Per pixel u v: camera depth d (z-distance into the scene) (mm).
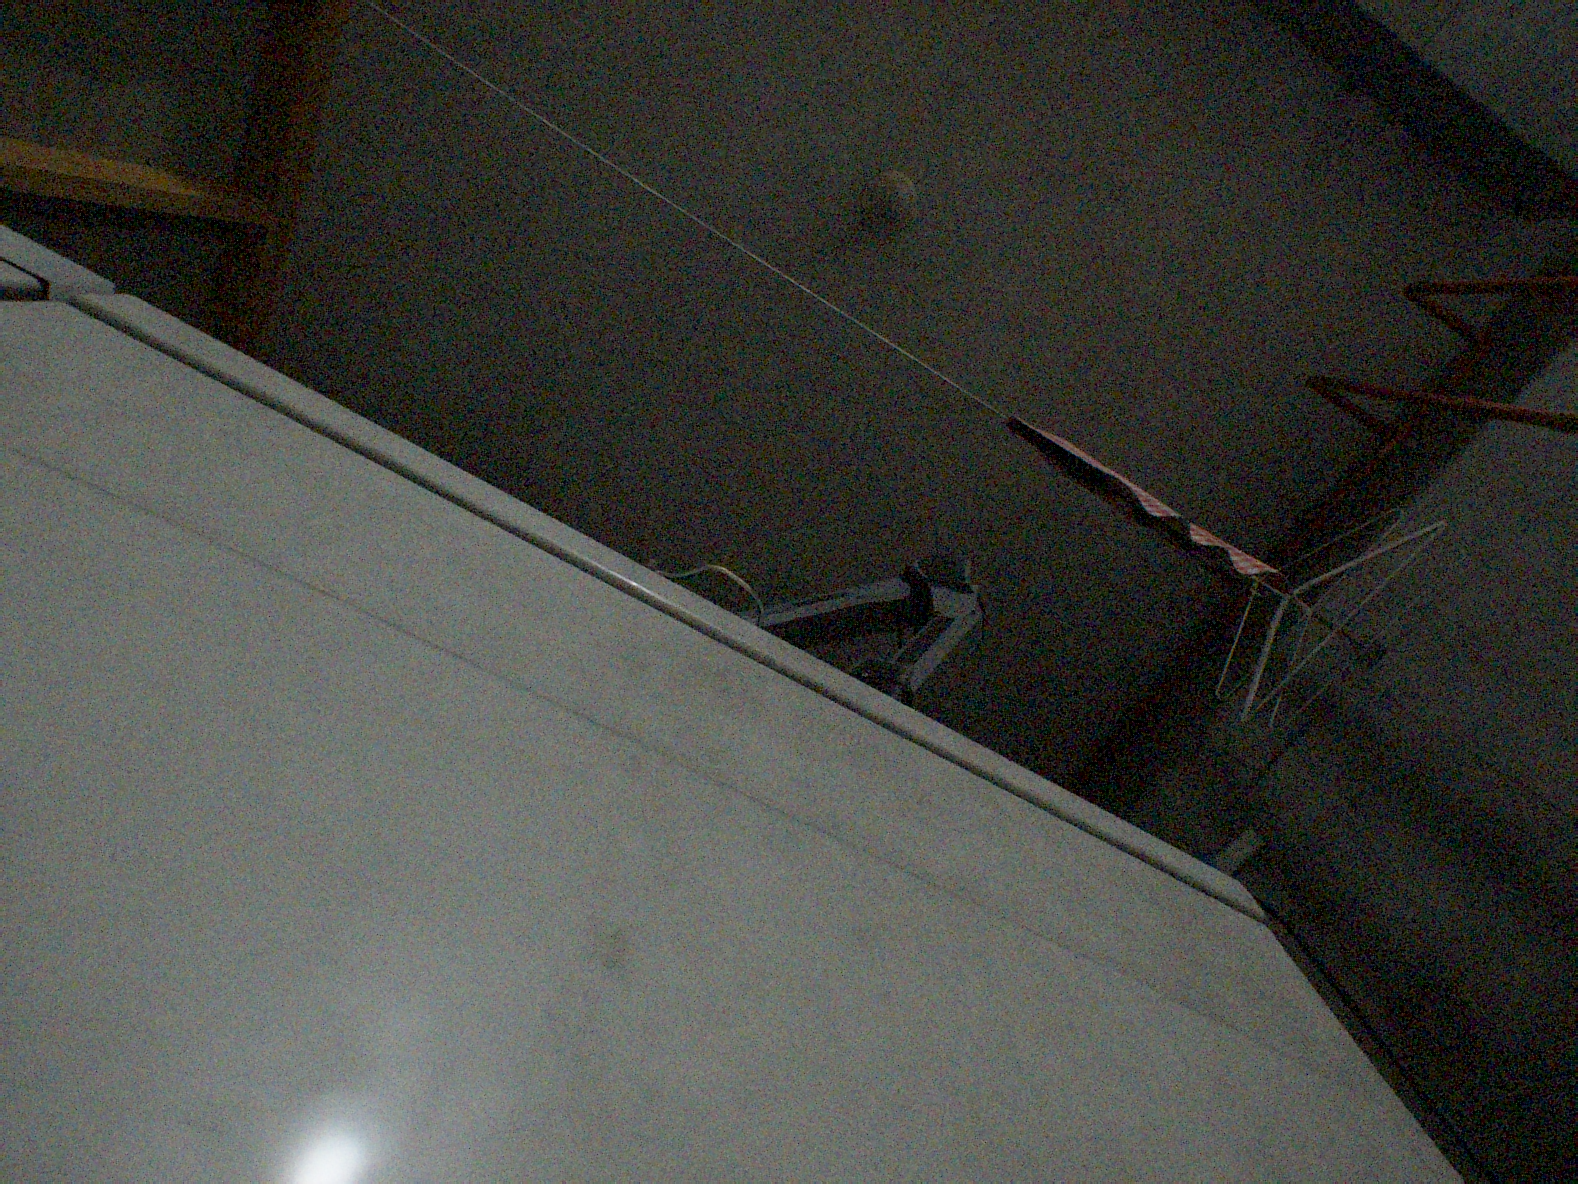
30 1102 97
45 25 1058
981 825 352
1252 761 1585
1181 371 1658
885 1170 147
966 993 202
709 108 1469
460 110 1476
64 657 146
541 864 163
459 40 1432
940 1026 187
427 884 145
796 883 203
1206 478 1754
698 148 1496
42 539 166
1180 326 1621
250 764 147
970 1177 156
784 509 1795
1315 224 1543
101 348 293
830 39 1423
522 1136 119
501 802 172
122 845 124
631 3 1405
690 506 1794
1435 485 1526
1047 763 2081
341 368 1674
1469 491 1459
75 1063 101
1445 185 1518
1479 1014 1085
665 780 209
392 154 1507
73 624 153
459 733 182
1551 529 1305
